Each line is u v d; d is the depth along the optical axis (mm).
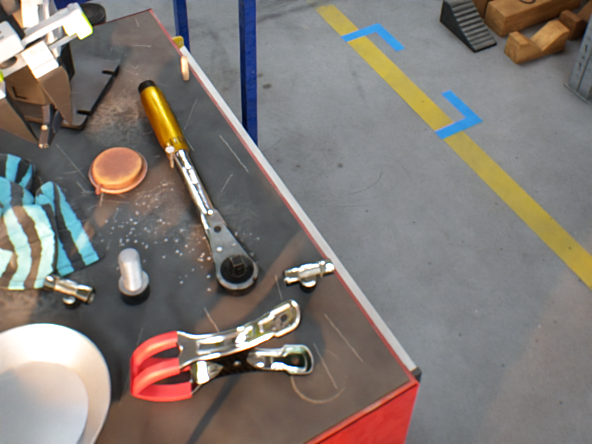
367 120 2332
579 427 1620
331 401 703
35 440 656
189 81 1043
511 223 2039
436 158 2216
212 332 754
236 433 678
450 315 1821
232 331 690
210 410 694
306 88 2439
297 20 2719
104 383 674
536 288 1884
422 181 2147
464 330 1791
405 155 2223
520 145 2264
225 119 988
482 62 2560
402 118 2342
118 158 904
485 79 2492
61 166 918
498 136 2291
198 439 673
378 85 2458
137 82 1039
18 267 800
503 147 2256
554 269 1929
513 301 1854
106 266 810
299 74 2492
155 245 833
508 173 2177
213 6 2774
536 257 1956
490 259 1948
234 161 931
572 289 1884
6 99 691
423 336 1777
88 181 901
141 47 1098
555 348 1761
